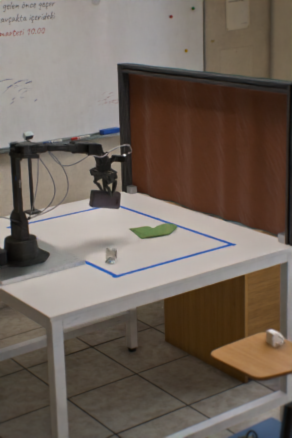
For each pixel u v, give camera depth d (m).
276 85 3.332
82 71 5.168
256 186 3.606
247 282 4.020
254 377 2.706
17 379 4.274
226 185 3.753
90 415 3.910
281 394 3.574
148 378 4.229
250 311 4.068
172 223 3.780
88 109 5.243
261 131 3.530
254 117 3.539
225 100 3.661
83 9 5.093
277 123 3.440
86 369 4.348
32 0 4.893
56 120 5.129
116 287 3.052
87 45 5.154
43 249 3.439
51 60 5.034
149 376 4.249
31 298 2.982
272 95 3.439
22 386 4.201
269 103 3.462
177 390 4.101
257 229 3.649
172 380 4.200
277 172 3.486
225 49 5.796
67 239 3.613
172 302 4.515
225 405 3.950
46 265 3.252
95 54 5.198
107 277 3.154
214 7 5.674
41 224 3.840
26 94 4.981
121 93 4.199
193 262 3.277
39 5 4.923
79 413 3.927
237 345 2.923
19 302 2.984
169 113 4.010
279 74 5.996
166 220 3.828
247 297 4.039
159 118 4.062
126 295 2.981
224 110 3.677
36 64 4.982
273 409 3.902
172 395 4.060
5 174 5.018
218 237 3.564
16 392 4.145
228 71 5.848
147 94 4.112
